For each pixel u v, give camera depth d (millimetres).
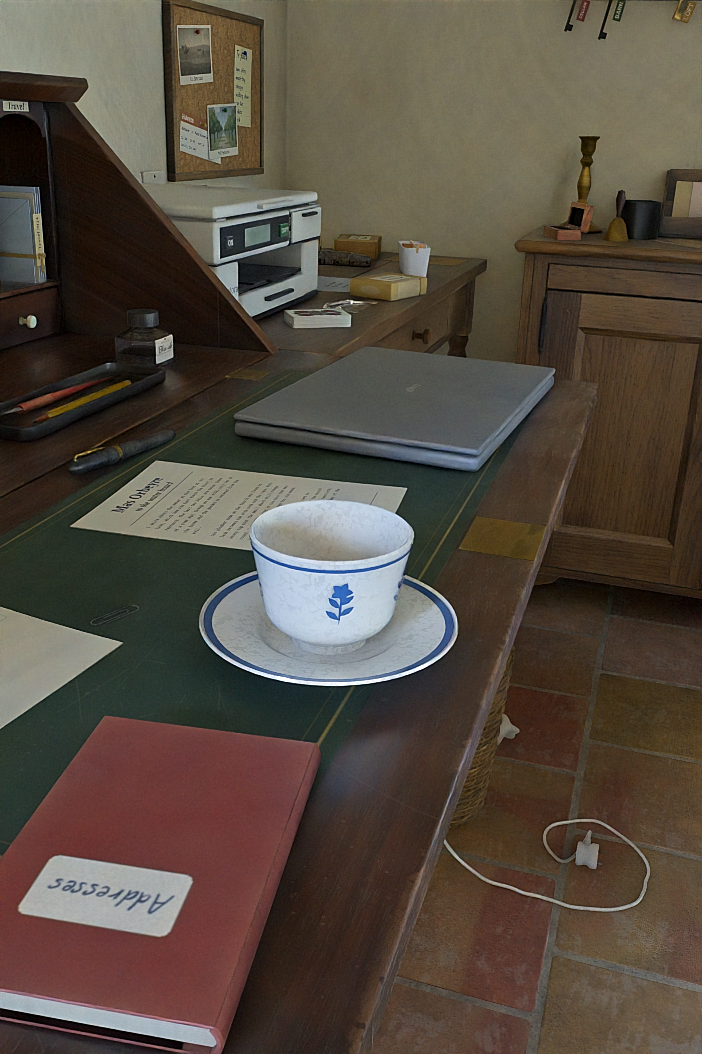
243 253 1349
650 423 2043
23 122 1190
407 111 2348
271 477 781
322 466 812
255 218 1373
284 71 2386
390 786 423
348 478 787
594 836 1540
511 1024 1207
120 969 309
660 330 1963
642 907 1398
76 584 593
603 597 2334
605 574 2182
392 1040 1181
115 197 1197
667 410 2023
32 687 484
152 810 381
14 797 406
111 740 423
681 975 1285
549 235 2026
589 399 1047
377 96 2356
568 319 2010
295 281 1543
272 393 1024
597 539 2158
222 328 1215
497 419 879
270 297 1431
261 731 457
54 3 1505
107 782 396
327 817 403
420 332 1826
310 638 499
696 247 1937
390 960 336
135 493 738
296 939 341
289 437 854
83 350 1186
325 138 2430
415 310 1649
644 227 2042
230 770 407
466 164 2350
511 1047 1176
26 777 419
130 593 585
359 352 1117
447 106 2316
